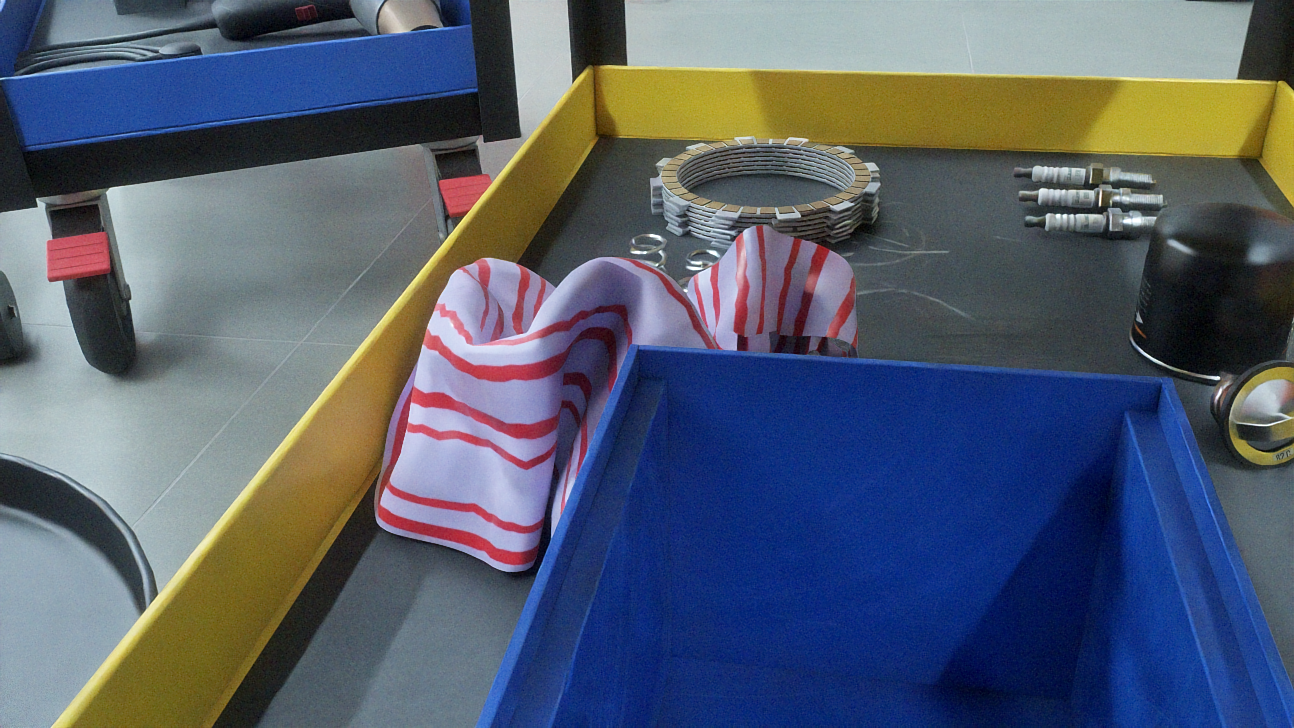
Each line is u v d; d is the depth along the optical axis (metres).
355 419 0.463
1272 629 0.389
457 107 0.967
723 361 0.327
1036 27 1.838
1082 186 0.730
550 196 0.728
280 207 1.273
